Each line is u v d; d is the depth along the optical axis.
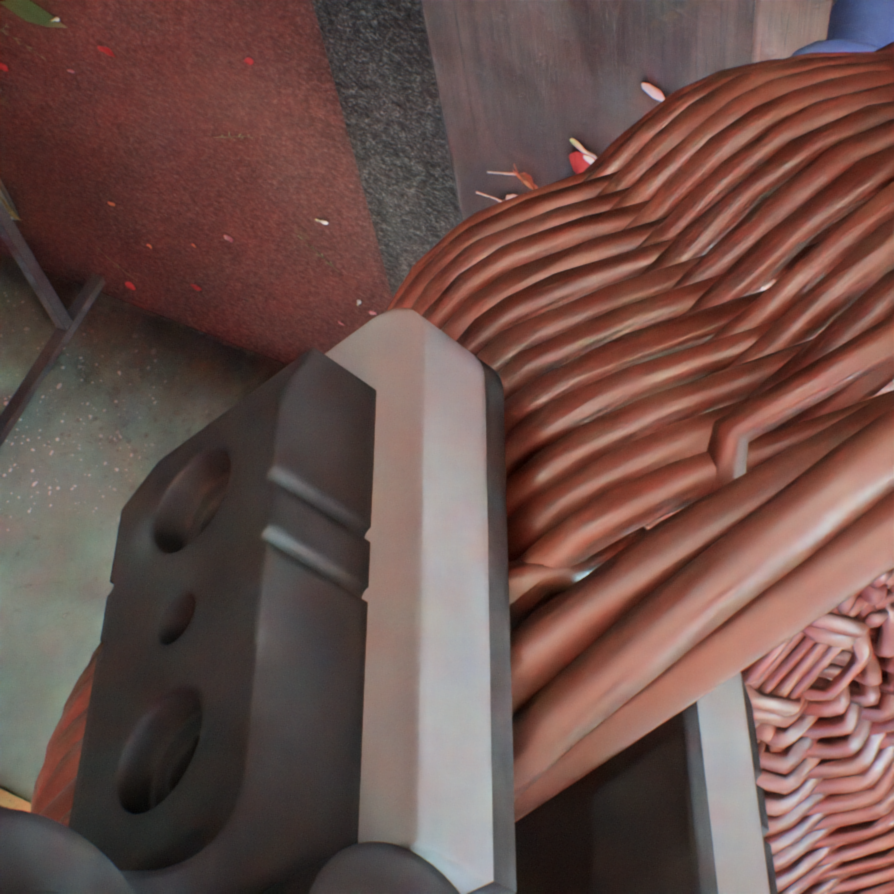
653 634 0.092
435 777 0.083
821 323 0.112
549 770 0.097
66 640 2.881
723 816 0.100
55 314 3.015
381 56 2.088
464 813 0.083
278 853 0.079
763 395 0.100
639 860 0.099
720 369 0.115
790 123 0.136
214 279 2.896
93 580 2.924
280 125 2.349
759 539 0.091
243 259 2.775
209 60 2.287
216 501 0.100
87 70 2.467
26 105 2.654
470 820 0.083
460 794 0.084
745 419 0.099
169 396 3.069
